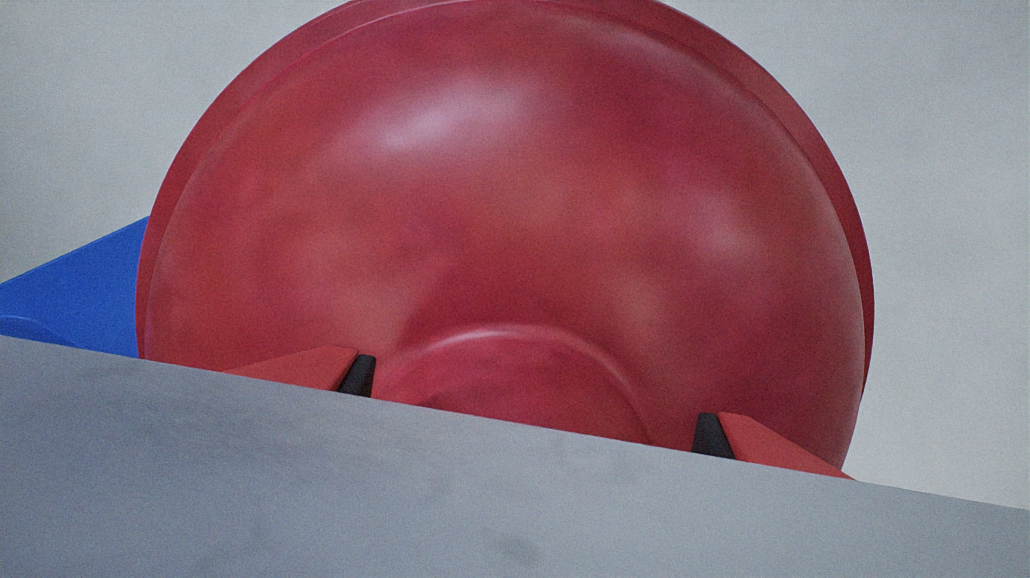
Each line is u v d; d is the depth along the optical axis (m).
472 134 0.176
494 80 0.179
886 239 0.270
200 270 0.186
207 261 0.185
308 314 0.178
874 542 0.057
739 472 0.064
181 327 0.189
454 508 0.053
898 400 0.268
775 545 0.055
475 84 0.179
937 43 0.269
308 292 0.178
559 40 0.184
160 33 0.322
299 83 0.188
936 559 0.057
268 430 0.059
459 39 0.184
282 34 0.312
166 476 0.051
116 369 0.064
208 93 0.317
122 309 0.288
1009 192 0.264
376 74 0.182
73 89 0.328
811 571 0.053
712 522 0.057
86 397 0.059
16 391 0.058
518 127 0.176
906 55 0.271
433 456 0.059
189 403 0.061
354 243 0.176
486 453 0.061
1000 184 0.264
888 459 0.268
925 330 0.267
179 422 0.058
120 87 0.325
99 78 0.326
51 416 0.056
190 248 0.188
